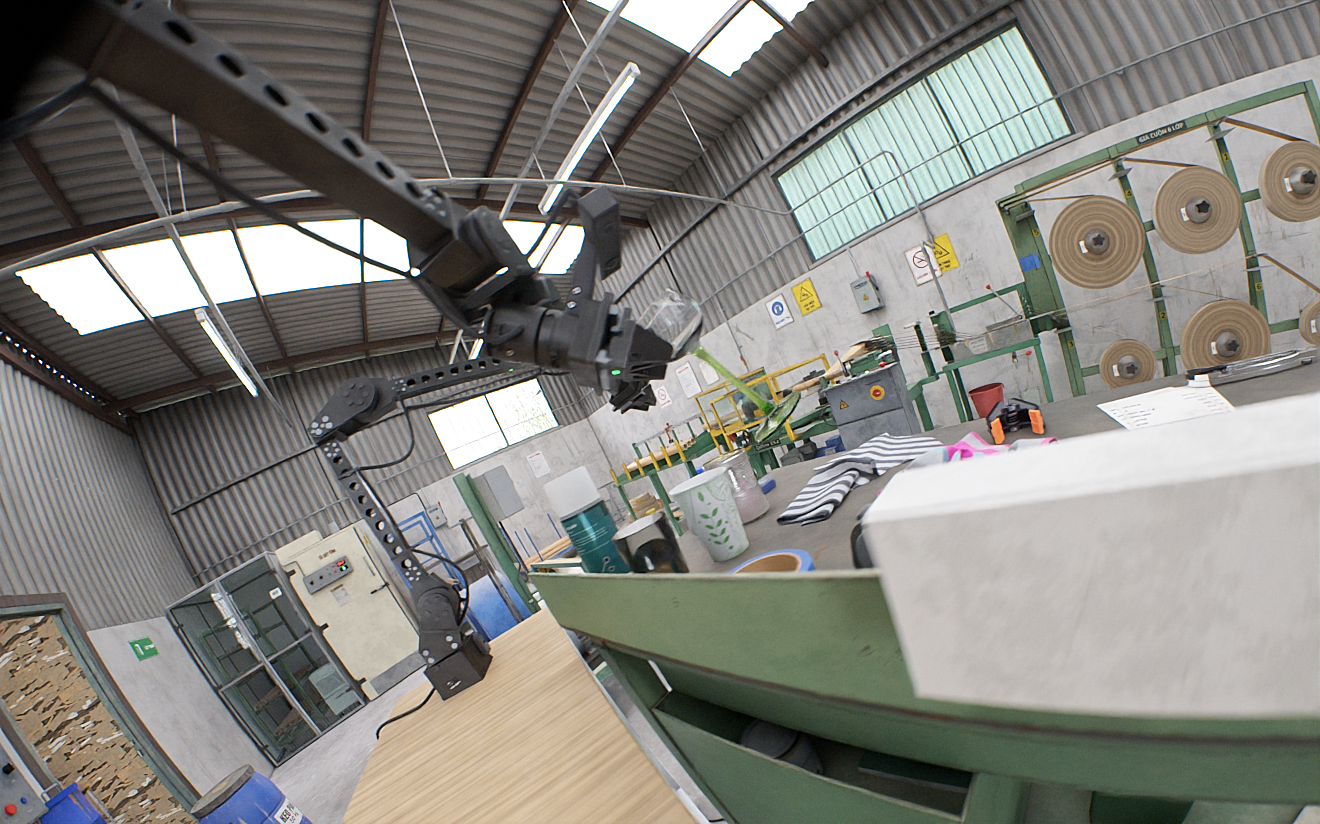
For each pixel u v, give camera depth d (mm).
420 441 4942
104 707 1016
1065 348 2090
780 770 383
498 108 2067
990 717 156
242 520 3203
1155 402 353
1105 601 73
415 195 206
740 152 3197
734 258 3844
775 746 548
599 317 306
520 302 348
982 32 1656
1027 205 1809
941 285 2852
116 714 1019
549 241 4054
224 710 2133
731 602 237
